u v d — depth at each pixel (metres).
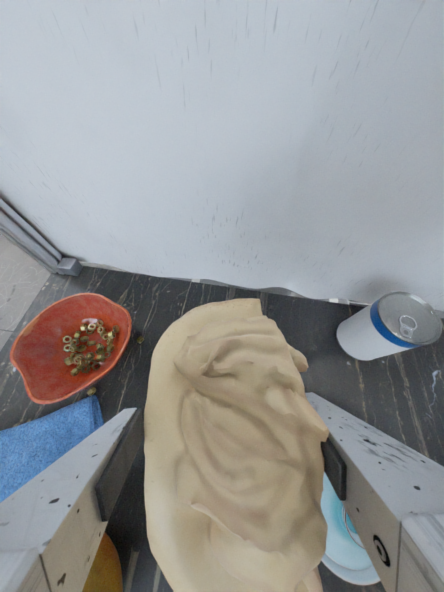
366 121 0.172
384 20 0.127
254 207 0.250
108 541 0.233
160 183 0.245
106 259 0.424
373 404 0.323
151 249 0.354
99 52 0.156
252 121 0.177
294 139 0.182
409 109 0.159
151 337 0.372
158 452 0.085
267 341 0.078
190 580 0.073
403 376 0.341
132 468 0.287
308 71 0.146
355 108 0.164
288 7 0.125
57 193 0.287
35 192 0.296
